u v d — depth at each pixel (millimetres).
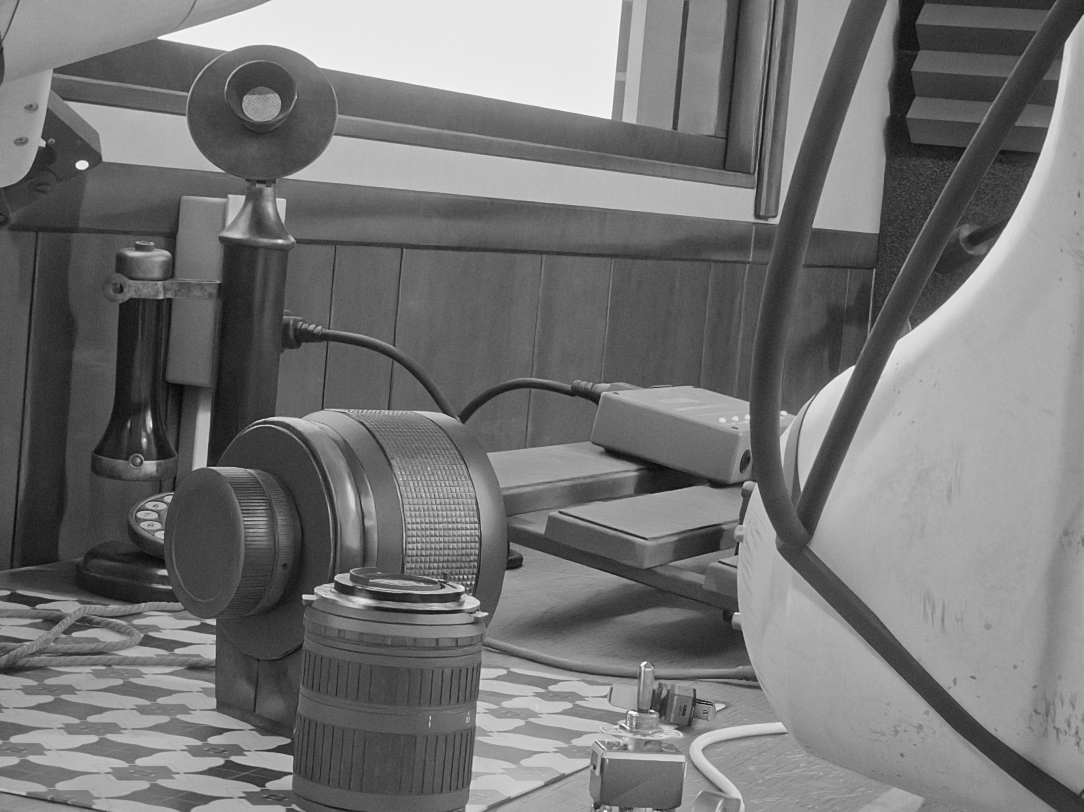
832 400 625
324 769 938
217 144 1436
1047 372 565
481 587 1086
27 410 1466
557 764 1066
